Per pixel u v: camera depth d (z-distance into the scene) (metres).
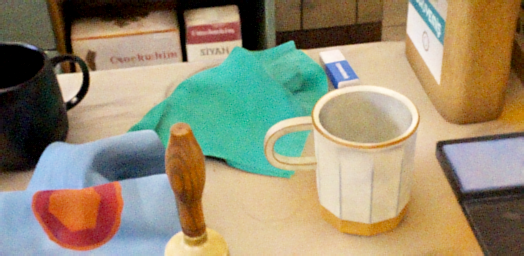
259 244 0.692
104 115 0.844
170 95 0.845
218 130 0.795
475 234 0.685
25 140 0.755
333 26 2.539
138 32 2.083
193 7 2.432
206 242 0.606
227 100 0.828
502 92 0.796
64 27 2.095
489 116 0.805
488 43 0.757
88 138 0.815
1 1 1.952
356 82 0.857
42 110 0.754
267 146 0.672
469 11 0.738
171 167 0.558
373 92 0.697
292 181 0.753
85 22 2.128
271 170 0.761
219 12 2.123
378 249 0.683
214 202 0.735
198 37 2.114
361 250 0.682
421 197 0.730
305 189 0.744
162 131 0.794
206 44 2.127
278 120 0.812
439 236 0.692
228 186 0.751
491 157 0.748
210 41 2.124
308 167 0.687
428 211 0.716
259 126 0.809
